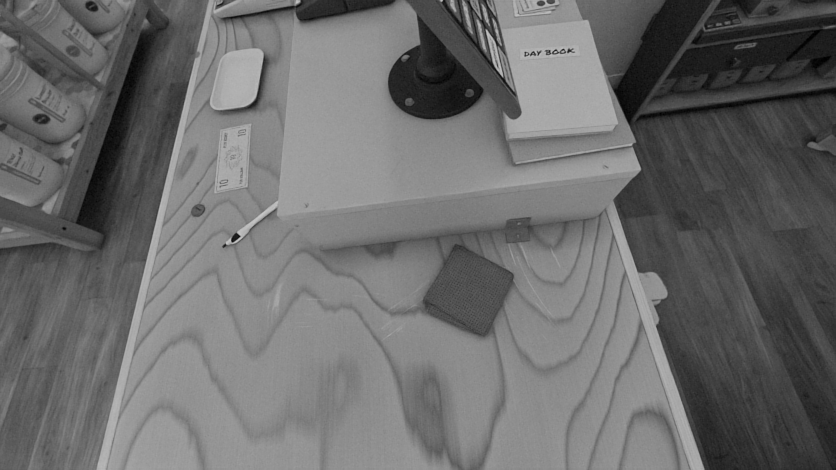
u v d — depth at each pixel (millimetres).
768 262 1417
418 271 552
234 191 653
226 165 679
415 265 557
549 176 425
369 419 479
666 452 427
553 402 461
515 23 531
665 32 1402
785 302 1354
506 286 515
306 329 537
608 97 427
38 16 1698
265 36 815
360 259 571
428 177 444
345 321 535
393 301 538
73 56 1881
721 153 1623
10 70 1535
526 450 444
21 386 1579
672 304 1398
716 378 1283
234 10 830
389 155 464
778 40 1325
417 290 541
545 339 492
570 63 455
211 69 792
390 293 544
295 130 500
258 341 538
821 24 1236
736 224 1490
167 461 488
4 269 1837
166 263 611
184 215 645
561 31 478
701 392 1272
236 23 846
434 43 429
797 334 1308
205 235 623
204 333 553
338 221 481
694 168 1610
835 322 1308
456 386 482
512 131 424
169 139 2060
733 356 1304
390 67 526
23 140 1856
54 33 1773
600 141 423
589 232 545
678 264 1454
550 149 427
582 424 448
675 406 444
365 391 493
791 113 1661
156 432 504
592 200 487
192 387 523
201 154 698
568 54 460
